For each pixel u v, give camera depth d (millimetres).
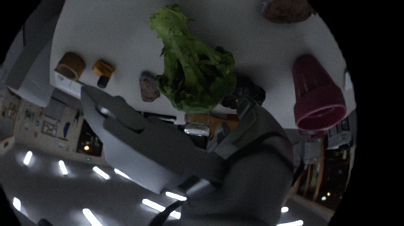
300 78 101
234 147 52
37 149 2314
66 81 335
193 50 133
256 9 67
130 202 2552
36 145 2284
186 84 144
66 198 1332
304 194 1617
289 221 1023
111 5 91
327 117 74
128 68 279
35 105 2205
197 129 272
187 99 134
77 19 94
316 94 63
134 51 215
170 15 92
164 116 623
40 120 2476
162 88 162
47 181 1329
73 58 198
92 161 5103
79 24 109
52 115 2924
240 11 84
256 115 57
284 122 367
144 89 359
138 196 3127
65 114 3772
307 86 84
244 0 62
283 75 162
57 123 3398
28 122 1890
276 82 194
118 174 4962
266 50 132
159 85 160
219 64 123
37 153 2126
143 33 165
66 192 1536
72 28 111
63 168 2486
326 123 77
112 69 278
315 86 66
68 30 111
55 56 181
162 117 637
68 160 3717
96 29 139
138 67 273
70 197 1464
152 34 167
